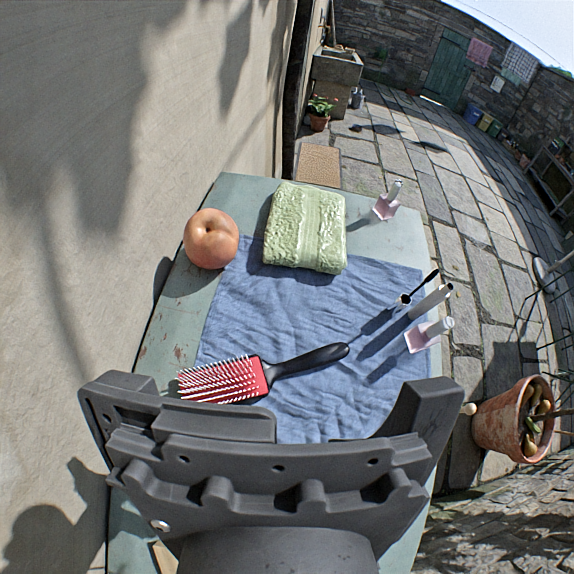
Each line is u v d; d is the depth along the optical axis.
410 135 2.604
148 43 0.137
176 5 0.131
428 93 3.862
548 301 1.543
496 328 1.355
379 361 0.291
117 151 0.176
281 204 0.369
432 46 2.799
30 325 0.113
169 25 0.145
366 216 0.412
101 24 0.075
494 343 1.297
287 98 0.823
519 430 0.691
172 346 0.279
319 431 0.246
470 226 1.837
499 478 0.829
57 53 0.060
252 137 0.647
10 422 0.078
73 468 0.136
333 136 2.280
